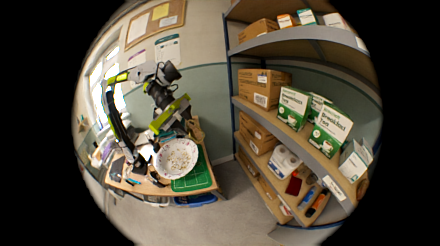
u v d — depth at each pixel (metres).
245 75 0.536
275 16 0.223
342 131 0.080
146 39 0.221
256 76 0.448
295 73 0.446
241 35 0.412
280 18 0.110
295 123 0.287
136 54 0.243
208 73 0.609
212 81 0.653
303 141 0.236
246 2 0.138
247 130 0.720
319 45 0.085
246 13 0.271
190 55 0.481
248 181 0.891
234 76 0.697
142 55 0.285
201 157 0.350
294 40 0.155
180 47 0.413
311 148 0.196
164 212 0.373
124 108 0.457
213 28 0.407
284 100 0.323
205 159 0.343
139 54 0.262
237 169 1.076
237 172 1.033
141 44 0.220
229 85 0.686
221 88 0.710
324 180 0.092
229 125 0.926
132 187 0.119
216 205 0.624
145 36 0.190
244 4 0.162
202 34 0.414
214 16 0.329
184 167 0.288
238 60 0.633
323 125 0.156
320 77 0.263
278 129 0.326
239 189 0.807
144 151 0.348
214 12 0.299
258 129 0.559
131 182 0.138
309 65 0.303
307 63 0.310
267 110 0.461
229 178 0.961
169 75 0.173
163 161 0.289
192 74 0.565
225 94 0.749
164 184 0.210
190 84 0.597
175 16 0.205
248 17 0.327
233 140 0.991
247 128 0.712
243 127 0.787
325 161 0.126
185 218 0.399
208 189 0.224
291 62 0.432
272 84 0.387
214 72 0.622
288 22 0.100
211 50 0.518
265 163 0.577
